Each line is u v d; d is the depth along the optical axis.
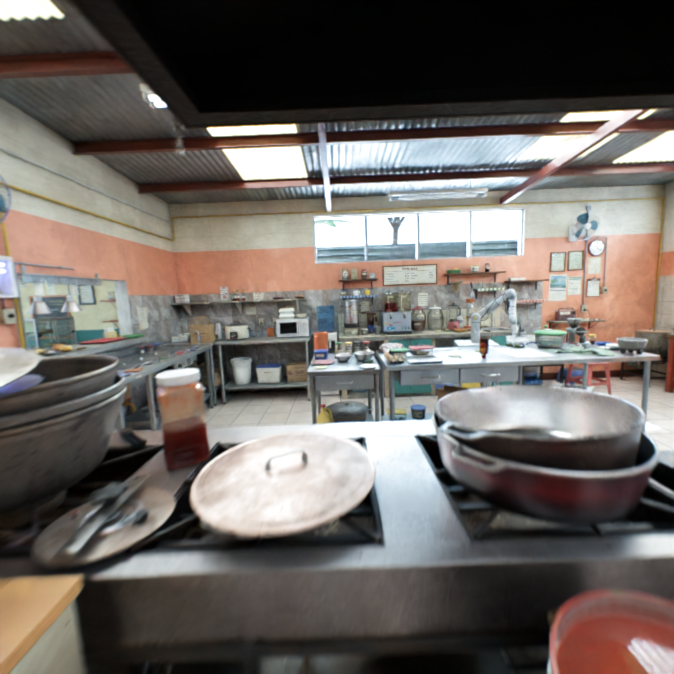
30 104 2.500
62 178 2.931
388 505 0.952
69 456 1.008
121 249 3.697
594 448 0.762
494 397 1.304
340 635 0.763
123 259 3.725
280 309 4.677
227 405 4.524
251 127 2.936
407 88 0.805
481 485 0.884
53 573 0.756
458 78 0.802
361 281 4.951
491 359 2.664
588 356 2.632
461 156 3.649
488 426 1.289
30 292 4.960
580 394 1.133
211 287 4.957
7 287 2.331
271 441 1.245
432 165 3.875
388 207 4.815
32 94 2.411
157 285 4.406
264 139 3.076
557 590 0.749
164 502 0.976
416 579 0.745
